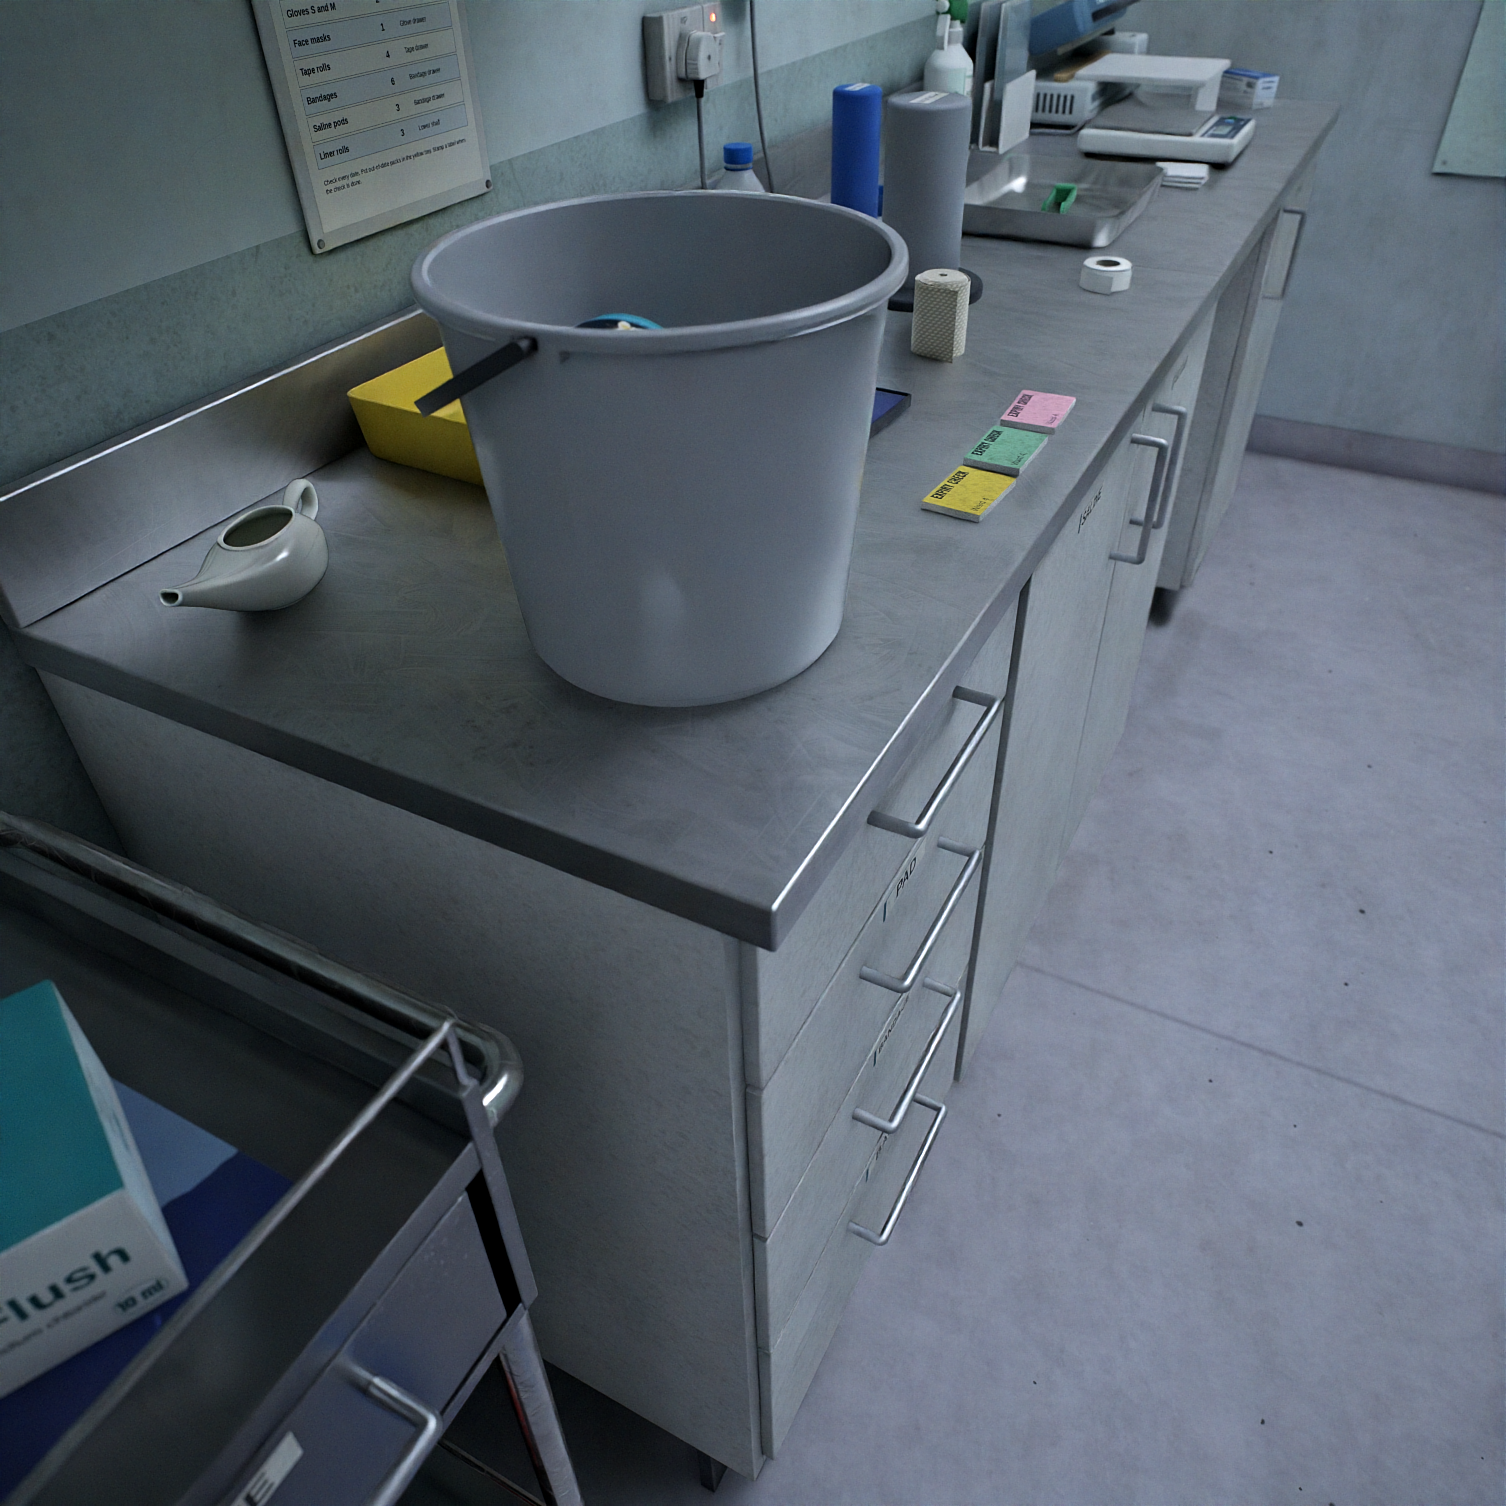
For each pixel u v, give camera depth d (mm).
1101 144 1849
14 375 784
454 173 1075
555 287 767
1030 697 1137
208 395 915
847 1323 1319
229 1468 441
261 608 803
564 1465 764
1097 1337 1301
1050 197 1593
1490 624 2413
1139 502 1416
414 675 763
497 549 895
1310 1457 1202
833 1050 863
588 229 762
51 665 824
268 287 941
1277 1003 1659
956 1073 1426
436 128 1041
